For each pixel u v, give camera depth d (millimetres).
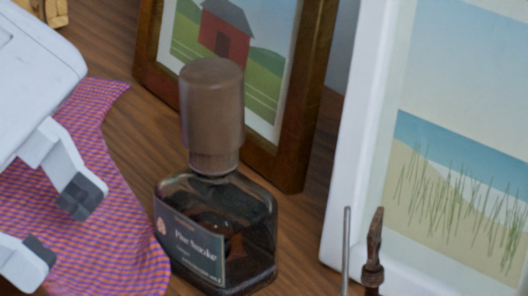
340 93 774
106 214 640
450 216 555
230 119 546
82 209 582
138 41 768
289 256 615
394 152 570
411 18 549
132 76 788
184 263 584
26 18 617
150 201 659
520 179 526
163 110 748
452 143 547
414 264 574
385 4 548
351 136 576
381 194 580
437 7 538
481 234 545
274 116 673
